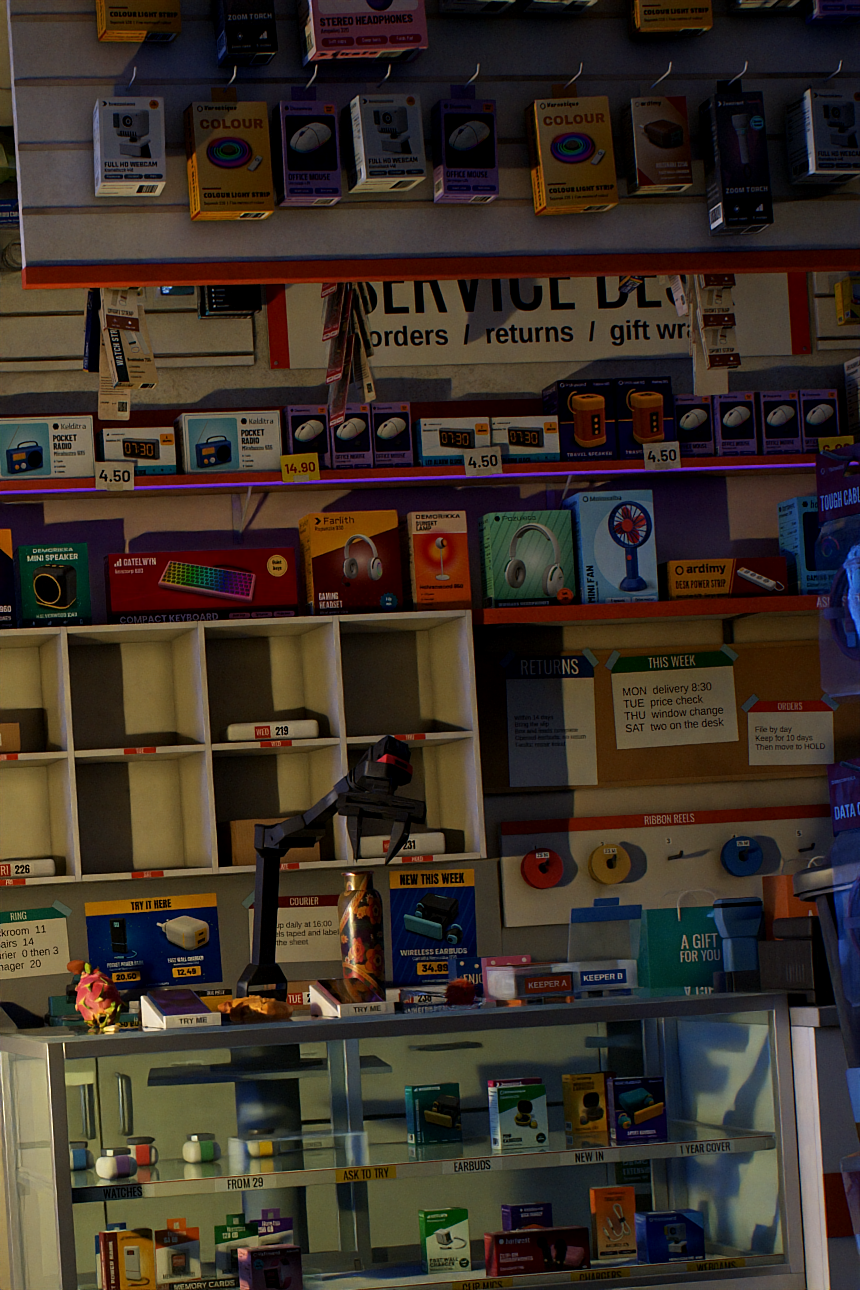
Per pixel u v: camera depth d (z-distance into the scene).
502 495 6.536
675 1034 4.997
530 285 6.549
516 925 6.506
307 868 6.160
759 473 6.607
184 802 6.350
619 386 6.429
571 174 4.497
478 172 4.472
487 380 6.535
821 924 3.023
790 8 4.630
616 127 4.577
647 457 6.414
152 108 4.353
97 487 6.203
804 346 6.659
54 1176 4.347
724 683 6.607
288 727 6.190
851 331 6.666
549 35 4.561
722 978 4.934
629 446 6.431
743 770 6.613
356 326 5.961
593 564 6.365
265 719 6.425
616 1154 4.523
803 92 4.631
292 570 6.274
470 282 6.525
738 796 6.622
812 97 4.530
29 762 6.162
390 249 4.512
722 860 6.564
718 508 6.623
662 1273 4.517
